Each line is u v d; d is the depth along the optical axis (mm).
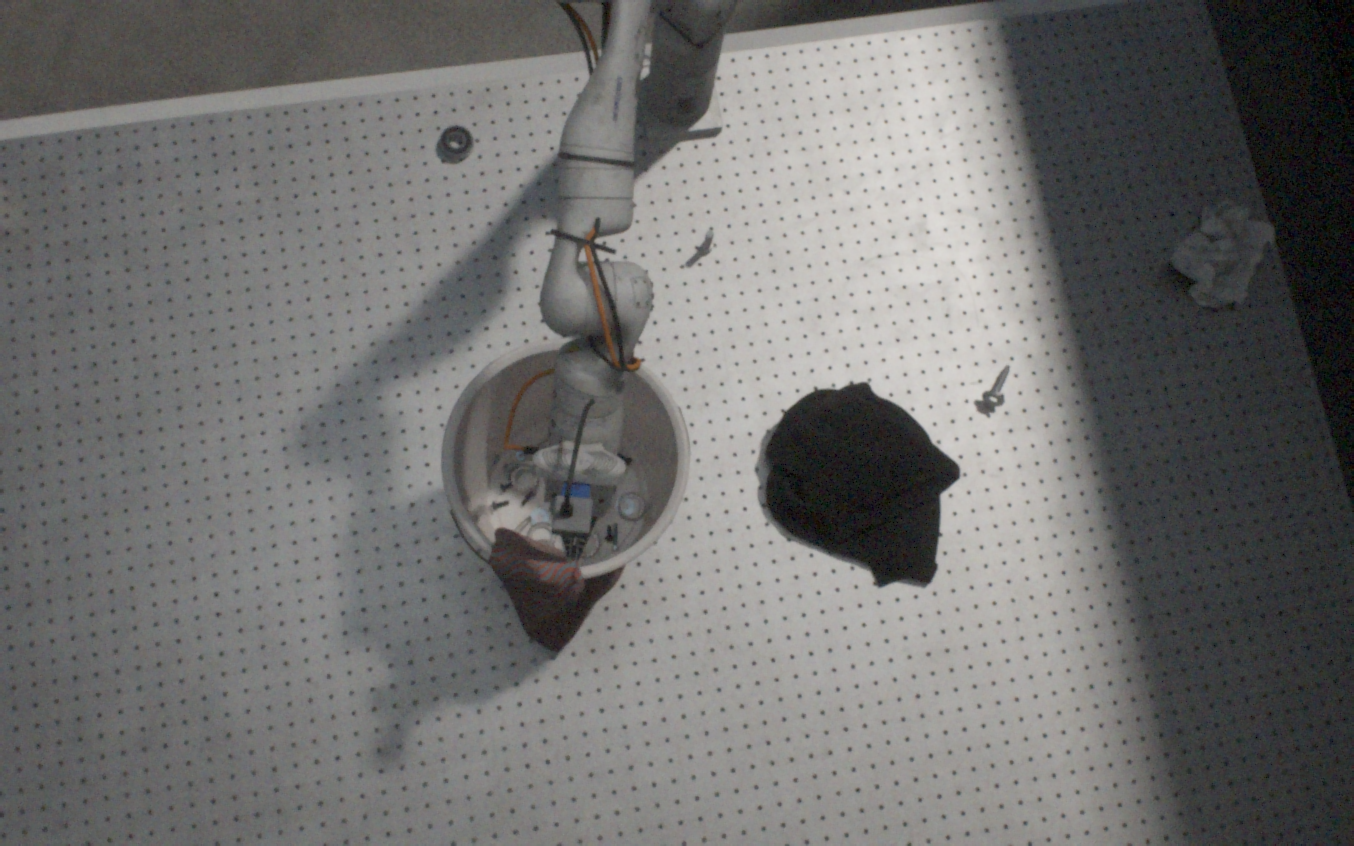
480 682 1672
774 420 1781
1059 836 1677
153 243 1779
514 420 1687
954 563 1752
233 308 1765
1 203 1777
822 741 1684
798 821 1659
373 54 2689
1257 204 1909
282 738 1639
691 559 1728
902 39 1940
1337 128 2806
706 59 1683
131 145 1810
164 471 1707
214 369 1744
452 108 1857
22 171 1790
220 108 1835
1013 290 1860
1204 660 1745
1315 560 1788
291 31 2688
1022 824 1678
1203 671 1741
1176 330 1854
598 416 1286
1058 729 1709
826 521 1710
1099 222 1885
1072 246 1873
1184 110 1937
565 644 1660
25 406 1715
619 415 1310
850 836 1659
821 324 1819
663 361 1790
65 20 2660
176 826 1606
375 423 1742
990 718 1706
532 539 1580
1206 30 1972
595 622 1700
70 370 1730
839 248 1848
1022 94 1925
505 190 1833
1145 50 1957
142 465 1707
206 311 1762
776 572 1732
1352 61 2743
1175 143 1923
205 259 1784
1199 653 1746
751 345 1817
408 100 1855
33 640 1646
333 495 1715
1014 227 1874
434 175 1831
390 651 1673
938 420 1798
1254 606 1767
